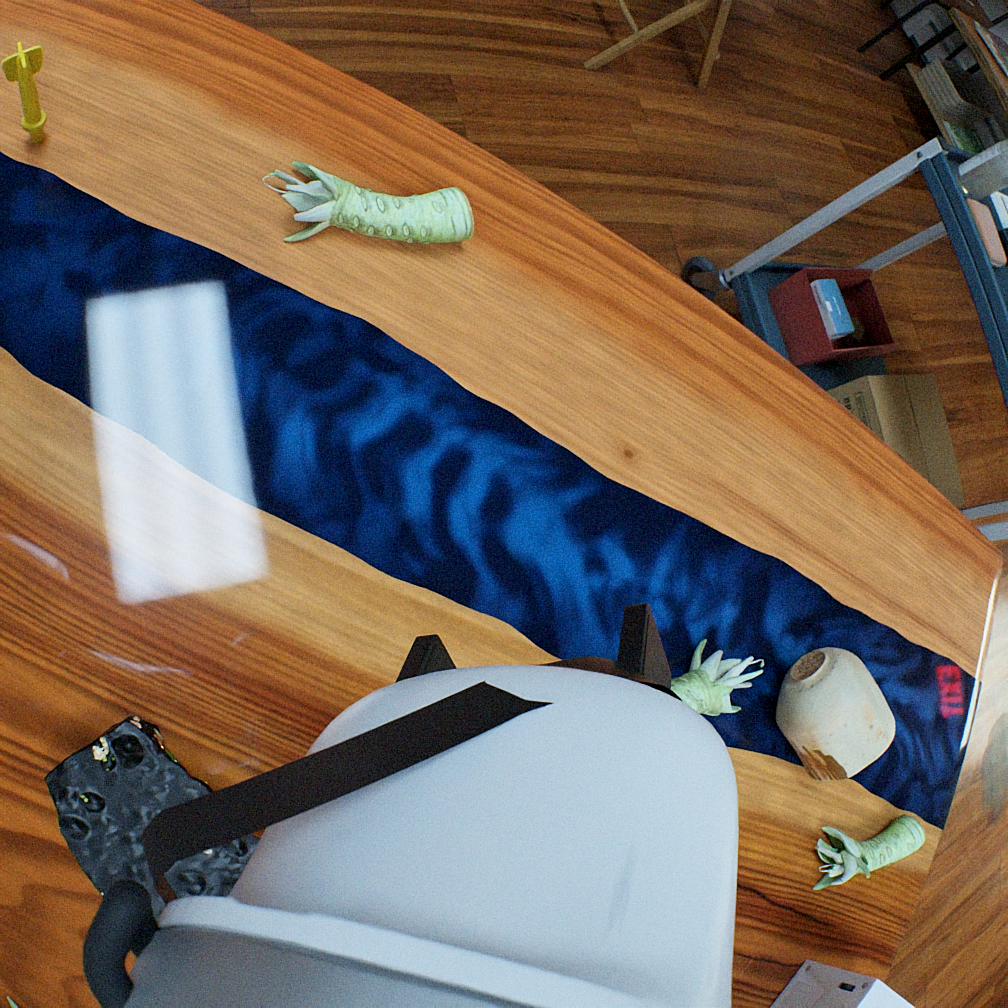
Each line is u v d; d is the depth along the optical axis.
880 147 1.980
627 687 0.099
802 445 0.503
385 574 0.374
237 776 0.327
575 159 1.450
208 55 0.386
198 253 0.365
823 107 1.893
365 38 1.318
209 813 0.078
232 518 0.350
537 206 0.453
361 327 0.393
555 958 0.061
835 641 0.484
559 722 0.091
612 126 1.513
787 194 1.705
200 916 0.062
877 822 0.477
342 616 0.362
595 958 0.062
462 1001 0.051
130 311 0.346
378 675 0.363
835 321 1.256
